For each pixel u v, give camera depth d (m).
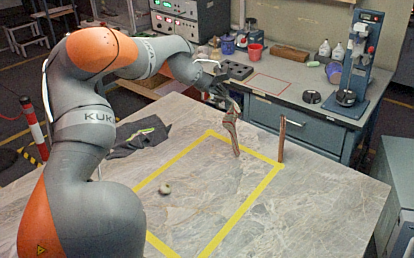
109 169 1.375
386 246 1.756
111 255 0.664
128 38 0.934
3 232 1.114
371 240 1.977
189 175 1.354
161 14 2.562
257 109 2.019
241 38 2.201
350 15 2.170
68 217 0.632
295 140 1.951
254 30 2.359
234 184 1.316
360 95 1.791
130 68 0.950
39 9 5.262
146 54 1.017
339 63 2.035
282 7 2.429
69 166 0.695
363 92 1.774
